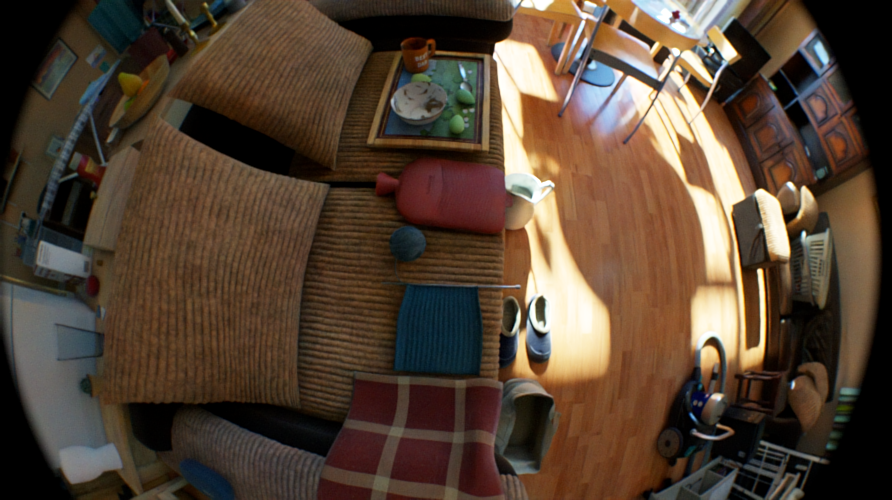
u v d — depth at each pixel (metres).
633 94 1.353
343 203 0.637
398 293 0.602
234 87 0.382
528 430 0.895
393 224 0.626
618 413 0.894
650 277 1.043
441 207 0.599
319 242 0.620
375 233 0.626
